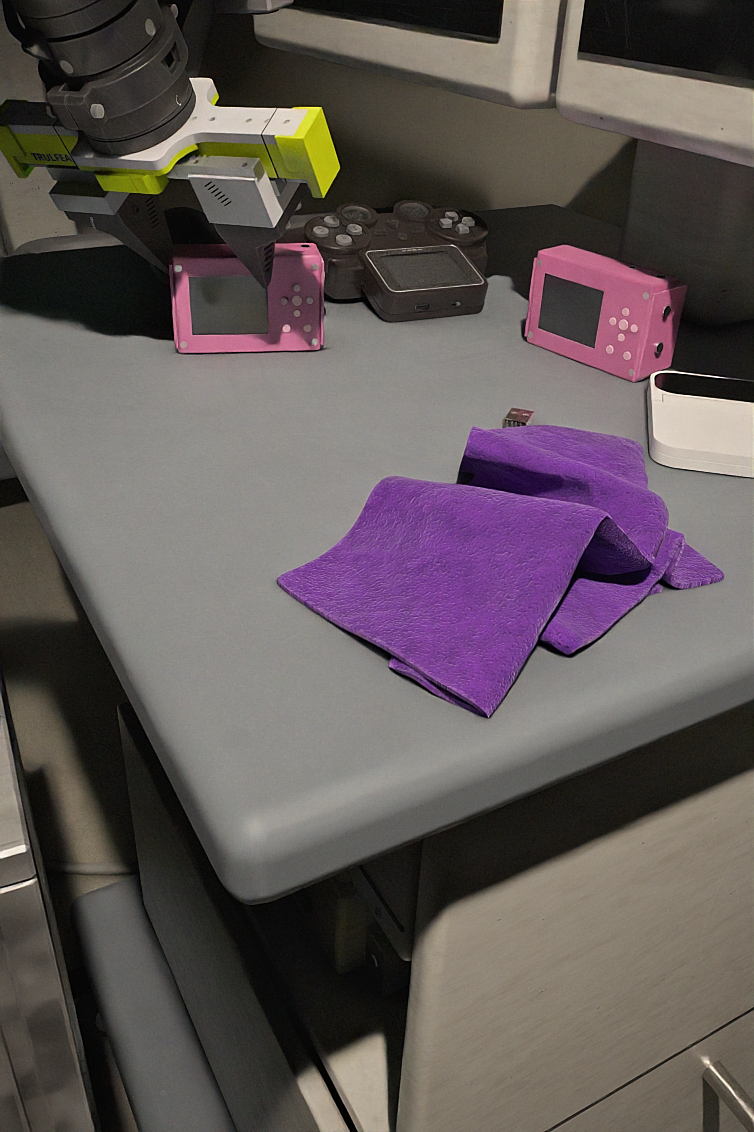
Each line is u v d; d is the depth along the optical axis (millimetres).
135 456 446
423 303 612
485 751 295
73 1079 390
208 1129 876
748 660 342
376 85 1556
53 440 456
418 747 291
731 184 574
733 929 564
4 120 494
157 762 835
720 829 489
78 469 433
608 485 369
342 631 339
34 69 1541
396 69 640
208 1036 870
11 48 1516
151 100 429
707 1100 703
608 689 319
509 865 407
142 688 320
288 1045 626
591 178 1179
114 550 377
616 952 501
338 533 394
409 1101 484
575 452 446
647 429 492
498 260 747
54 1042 374
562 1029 516
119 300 633
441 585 340
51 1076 383
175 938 907
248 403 501
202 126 449
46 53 411
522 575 326
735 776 468
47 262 699
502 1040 487
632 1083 609
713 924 546
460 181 1417
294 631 338
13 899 327
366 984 644
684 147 451
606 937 486
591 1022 530
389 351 572
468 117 1365
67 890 1316
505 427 484
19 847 318
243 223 473
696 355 585
